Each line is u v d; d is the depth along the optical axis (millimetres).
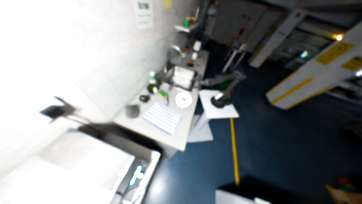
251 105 2538
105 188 289
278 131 2089
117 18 448
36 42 253
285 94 2308
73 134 367
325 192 1402
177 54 1665
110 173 315
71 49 329
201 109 2061
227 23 5749
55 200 252
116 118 668
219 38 6606
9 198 237
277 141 1892
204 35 5292
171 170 1218
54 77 312
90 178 297
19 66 240
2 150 257
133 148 614
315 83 1917
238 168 1398
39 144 330
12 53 225
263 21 5156
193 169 1276
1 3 193
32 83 270
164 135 661
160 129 683
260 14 5151
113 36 462
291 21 3154
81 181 288
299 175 1505
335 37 4861
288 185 1369
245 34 5993
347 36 1568
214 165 1362
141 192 484
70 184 278
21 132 281
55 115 323
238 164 1437
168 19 935
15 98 250
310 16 3196
